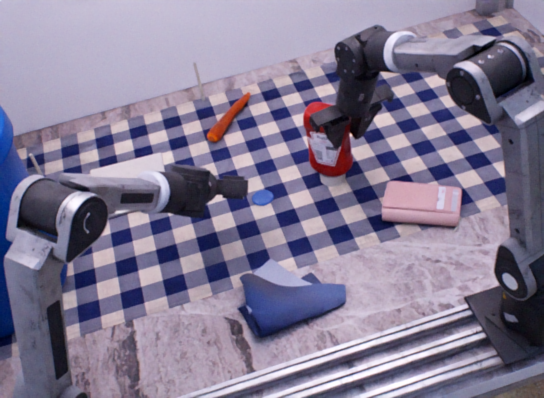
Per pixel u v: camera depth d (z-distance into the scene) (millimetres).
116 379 1100
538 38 1588
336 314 1132
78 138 1551
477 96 816
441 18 1698
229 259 1243
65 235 764
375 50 987
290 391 1023
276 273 1204
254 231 1283
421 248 1204
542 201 887
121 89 1587
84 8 1438
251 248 1255
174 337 1142
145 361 1117
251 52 1616
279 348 1101
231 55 1607
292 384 1053
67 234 762
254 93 1582
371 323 1111
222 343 1121
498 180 1292
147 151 1487
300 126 1478
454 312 1082
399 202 1243
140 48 1532
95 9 1446
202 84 1636
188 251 1270
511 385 1071
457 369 1016
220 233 1291
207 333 1139
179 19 1512
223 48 1589
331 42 1658
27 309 793
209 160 1440
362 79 1075
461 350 1050
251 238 1272
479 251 1183
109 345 1148
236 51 1603
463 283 1141
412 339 1077
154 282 1229
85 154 1508
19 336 825
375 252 1212
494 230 1211
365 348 1058
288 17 1582
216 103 1575
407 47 939
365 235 1241
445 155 1357
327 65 1621
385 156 1378
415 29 1679
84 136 1554
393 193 1261
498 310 1061
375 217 1268
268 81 1608
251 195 1351
